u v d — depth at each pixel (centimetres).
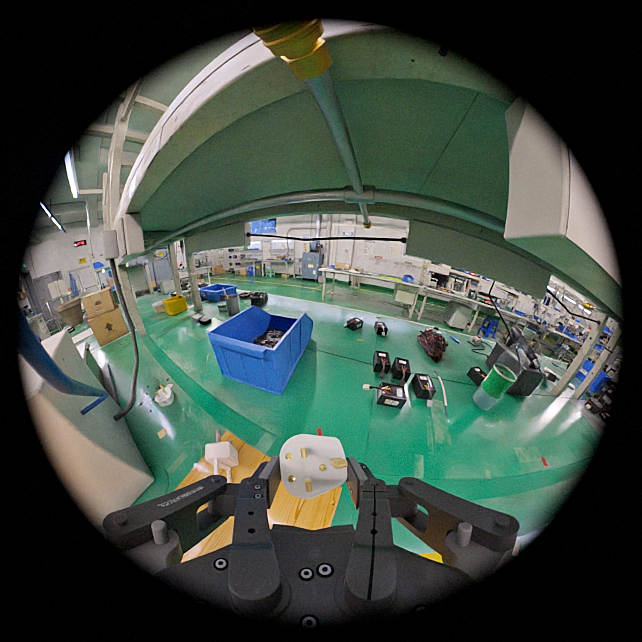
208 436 22.1
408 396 36.2
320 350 54.5
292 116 7.6
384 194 16.6
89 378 10.3
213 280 589.6
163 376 32.2
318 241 572.9
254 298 88.7
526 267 19.1
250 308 48.3
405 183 19.0
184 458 16.5
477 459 16.7
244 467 18.6
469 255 26.2
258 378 34.6
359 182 14.1
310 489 6.1
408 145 9.8
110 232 13.9
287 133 10.3
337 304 357.4
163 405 24.2
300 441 9.4
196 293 73.6
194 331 57.7
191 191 20.5
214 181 19.3
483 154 5.8
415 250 31.4
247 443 23.1
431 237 28.6
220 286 117.4
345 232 516.6
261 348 28.8
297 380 40.8
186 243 59.0
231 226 46.2
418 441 24.2
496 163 5.8
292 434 26.5
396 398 31.6
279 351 32.1
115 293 189.6
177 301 71.8
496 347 41.9
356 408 33.3
